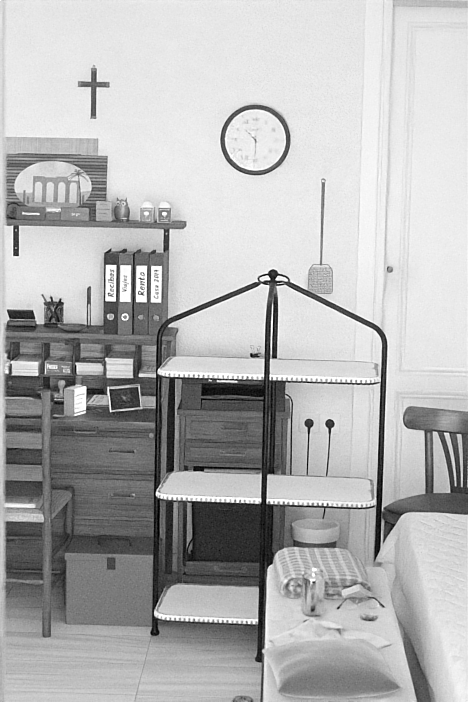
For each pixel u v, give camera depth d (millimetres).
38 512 5530
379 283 6263
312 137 6206
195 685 5109
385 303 6355
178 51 6177
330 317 6301
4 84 2085
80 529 5961
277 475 5692
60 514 5959
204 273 6293
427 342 6371
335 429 6352
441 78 6226
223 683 5134
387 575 5316
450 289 6339
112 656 5377
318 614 4388
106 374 6111
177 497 5340
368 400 6326
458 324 6357
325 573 4588
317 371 5363
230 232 6268
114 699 4965
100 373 6170
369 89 6158
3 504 2162
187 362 5511
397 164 6278
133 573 5684
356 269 6272
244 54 6171
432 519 5166
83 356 6327
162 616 5406
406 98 6233
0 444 2134
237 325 6318
